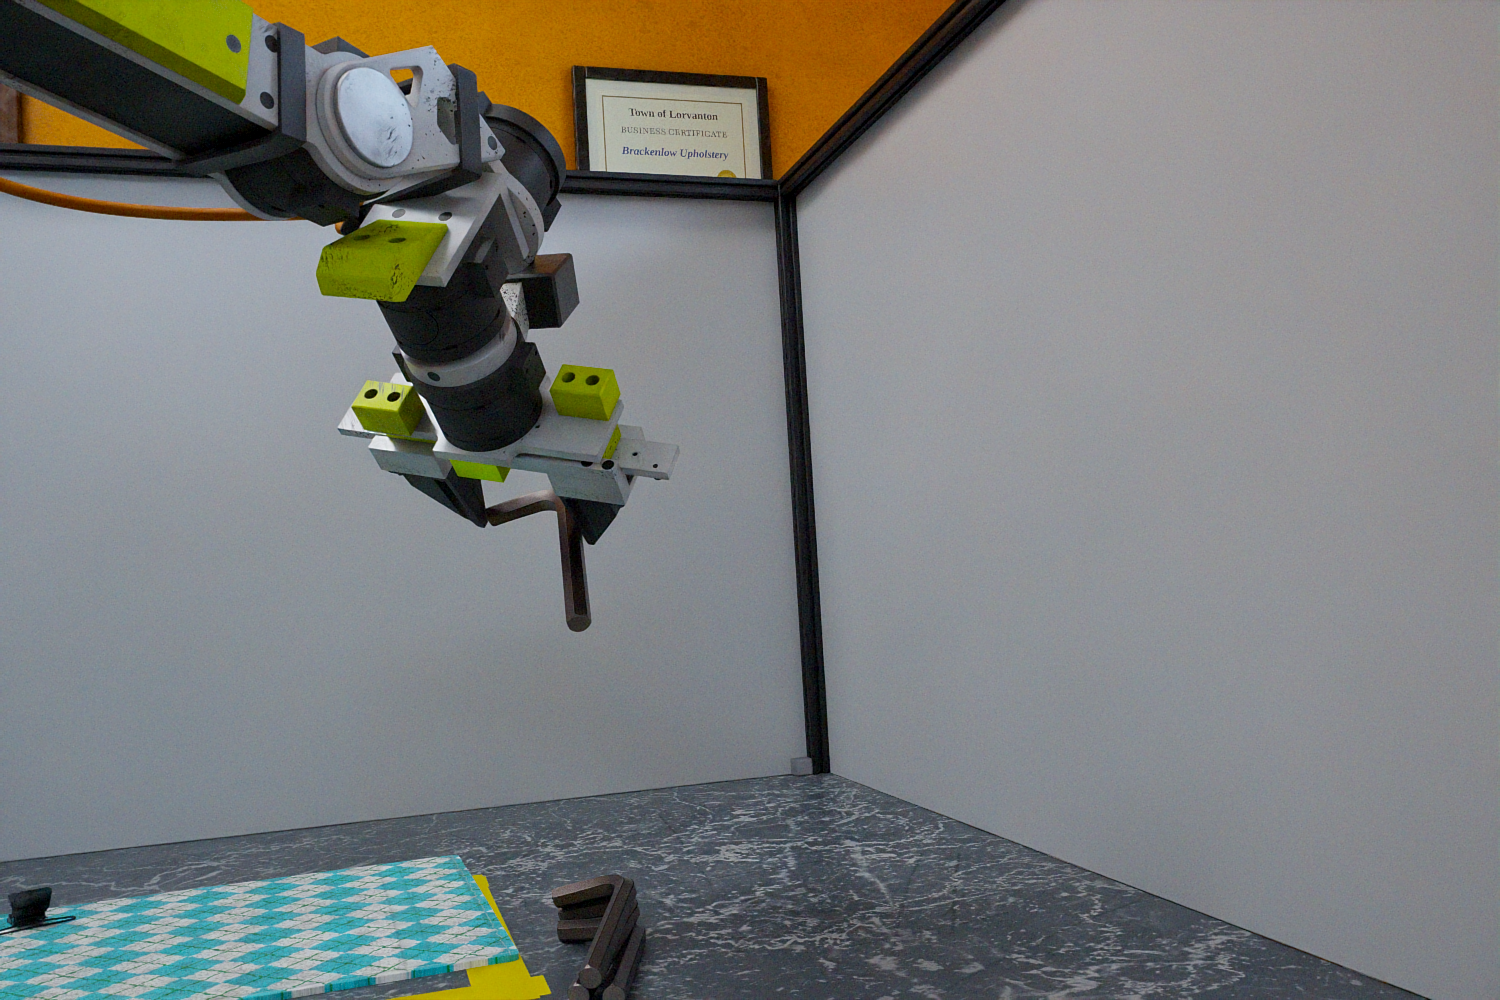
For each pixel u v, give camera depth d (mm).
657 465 643
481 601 1239
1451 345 551
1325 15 614
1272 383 659
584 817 1148
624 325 1305
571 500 675
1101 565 819
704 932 753
